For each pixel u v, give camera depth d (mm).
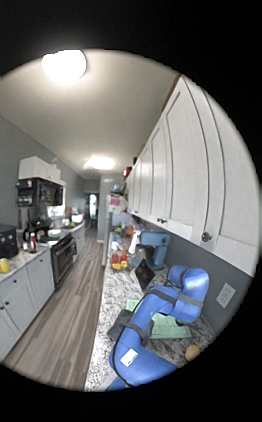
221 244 156
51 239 1513
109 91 581
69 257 1981
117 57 237
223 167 140
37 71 308
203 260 427
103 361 197
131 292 591
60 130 1239
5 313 520
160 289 237
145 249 917
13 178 1178
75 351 611
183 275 253
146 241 863
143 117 860
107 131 1265
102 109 837
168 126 381
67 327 896
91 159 2401
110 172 3393
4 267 612
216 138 134
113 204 2044
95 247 3525
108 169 3096
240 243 100
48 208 2157
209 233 204
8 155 998
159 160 578
